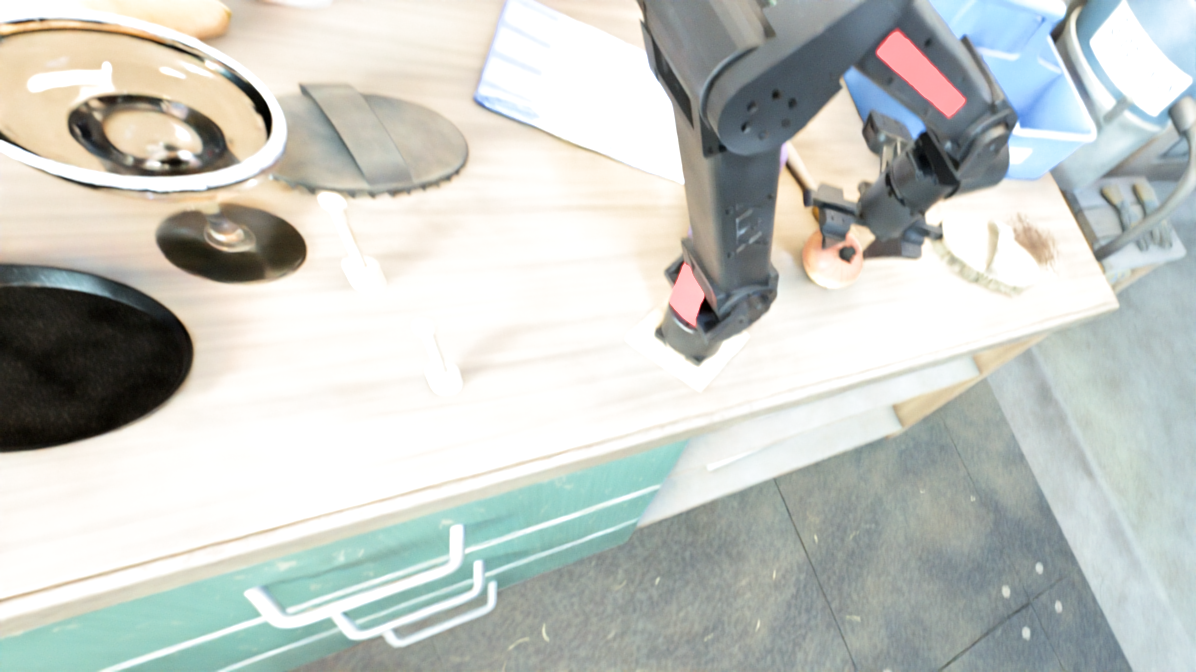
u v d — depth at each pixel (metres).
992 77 0.471
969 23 0.825
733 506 1.448
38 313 0.394
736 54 0.262
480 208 0.552
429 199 0.533
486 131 0.580
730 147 0.297
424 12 0.591
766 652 1.371
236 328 0.438
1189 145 1.111
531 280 0.552
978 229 0.879
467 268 0.528
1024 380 2.202
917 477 1.775
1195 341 3.019
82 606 0.377
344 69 0.536
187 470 0.402
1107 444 2.341
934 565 1.697
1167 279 3.095
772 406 0.642
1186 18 0.968
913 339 0.782
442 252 0.523
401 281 0.499
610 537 1.063
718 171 0.338
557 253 0.573
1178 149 3.133
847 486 1.636
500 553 0.788
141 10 0.441
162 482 0.395
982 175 0.560
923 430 1.852
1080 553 2.032
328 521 0.427
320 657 0.926
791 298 0.700
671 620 1.291
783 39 0.261
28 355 0.386
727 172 0.342
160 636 0.520
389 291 0.493
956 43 0.386
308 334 0.457
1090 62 1.080
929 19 0.324
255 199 0.471
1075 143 0.992
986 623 1.723
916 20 0.314
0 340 0.383
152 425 0.402
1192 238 3.427
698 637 1.307
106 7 0.422
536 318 0.543
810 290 0.719
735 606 1.370
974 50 0.443
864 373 0.720
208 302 0.436
